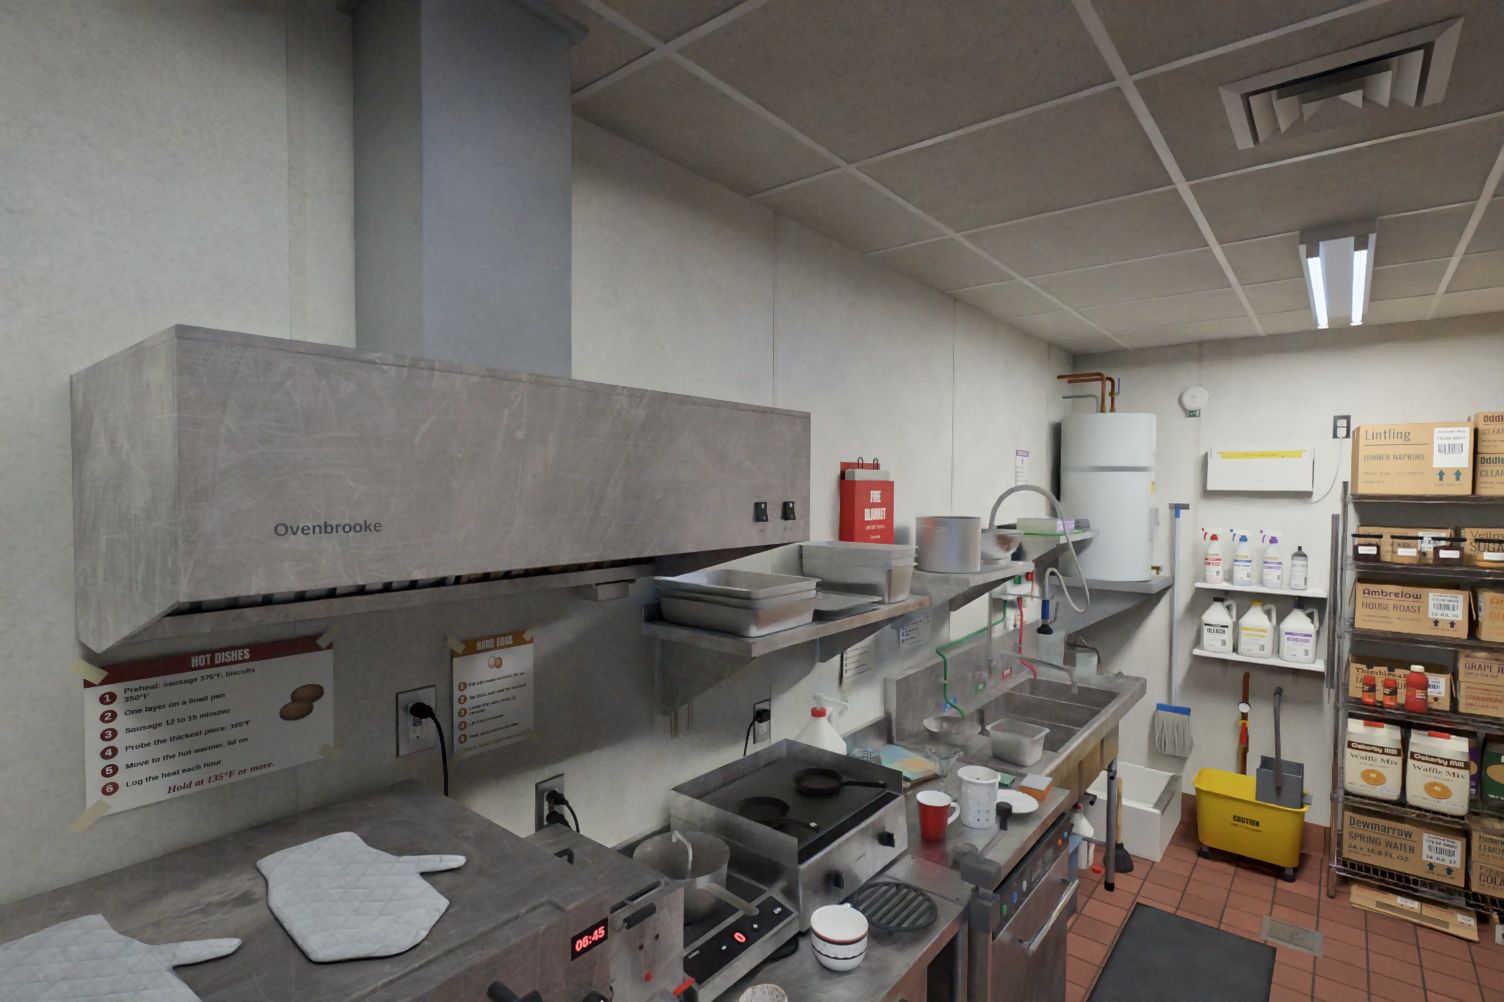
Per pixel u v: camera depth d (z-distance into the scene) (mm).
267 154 1097
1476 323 3227
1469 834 3083
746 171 1796
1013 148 1663
